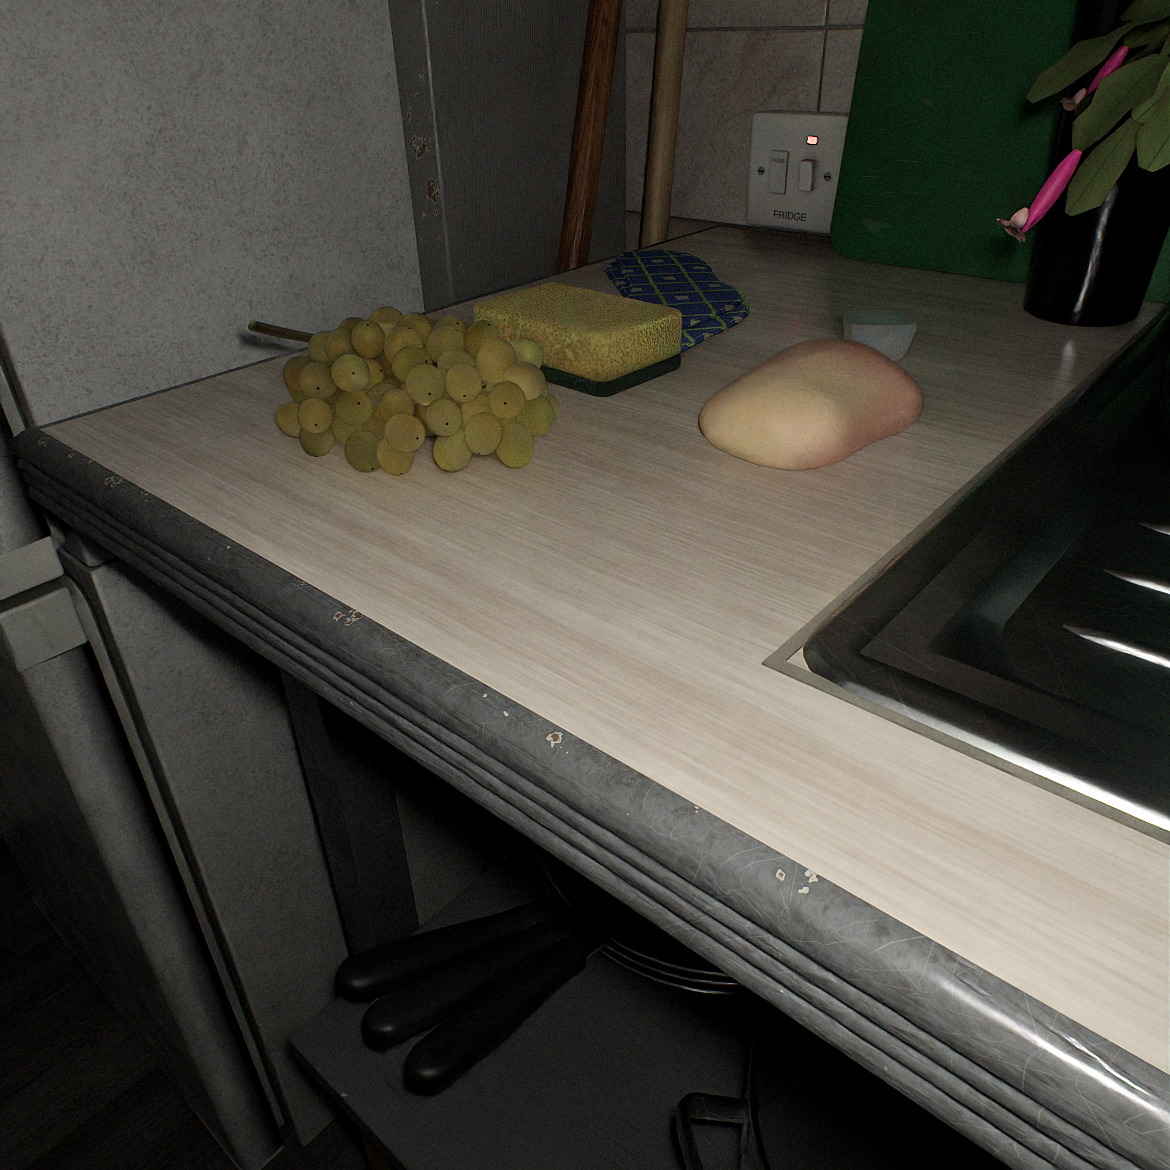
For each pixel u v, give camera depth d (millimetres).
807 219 743
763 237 791
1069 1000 181
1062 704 253
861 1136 593
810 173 720
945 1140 589
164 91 538
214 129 567
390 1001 572
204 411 471
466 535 350
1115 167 328
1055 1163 180
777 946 212
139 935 742
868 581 309
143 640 647
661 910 238
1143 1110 165
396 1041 560
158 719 678
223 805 752
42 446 440
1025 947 191
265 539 352
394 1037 557
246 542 350
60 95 500
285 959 872
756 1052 503
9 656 586
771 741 247
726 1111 488
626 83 840
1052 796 227
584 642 288
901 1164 578
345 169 643
